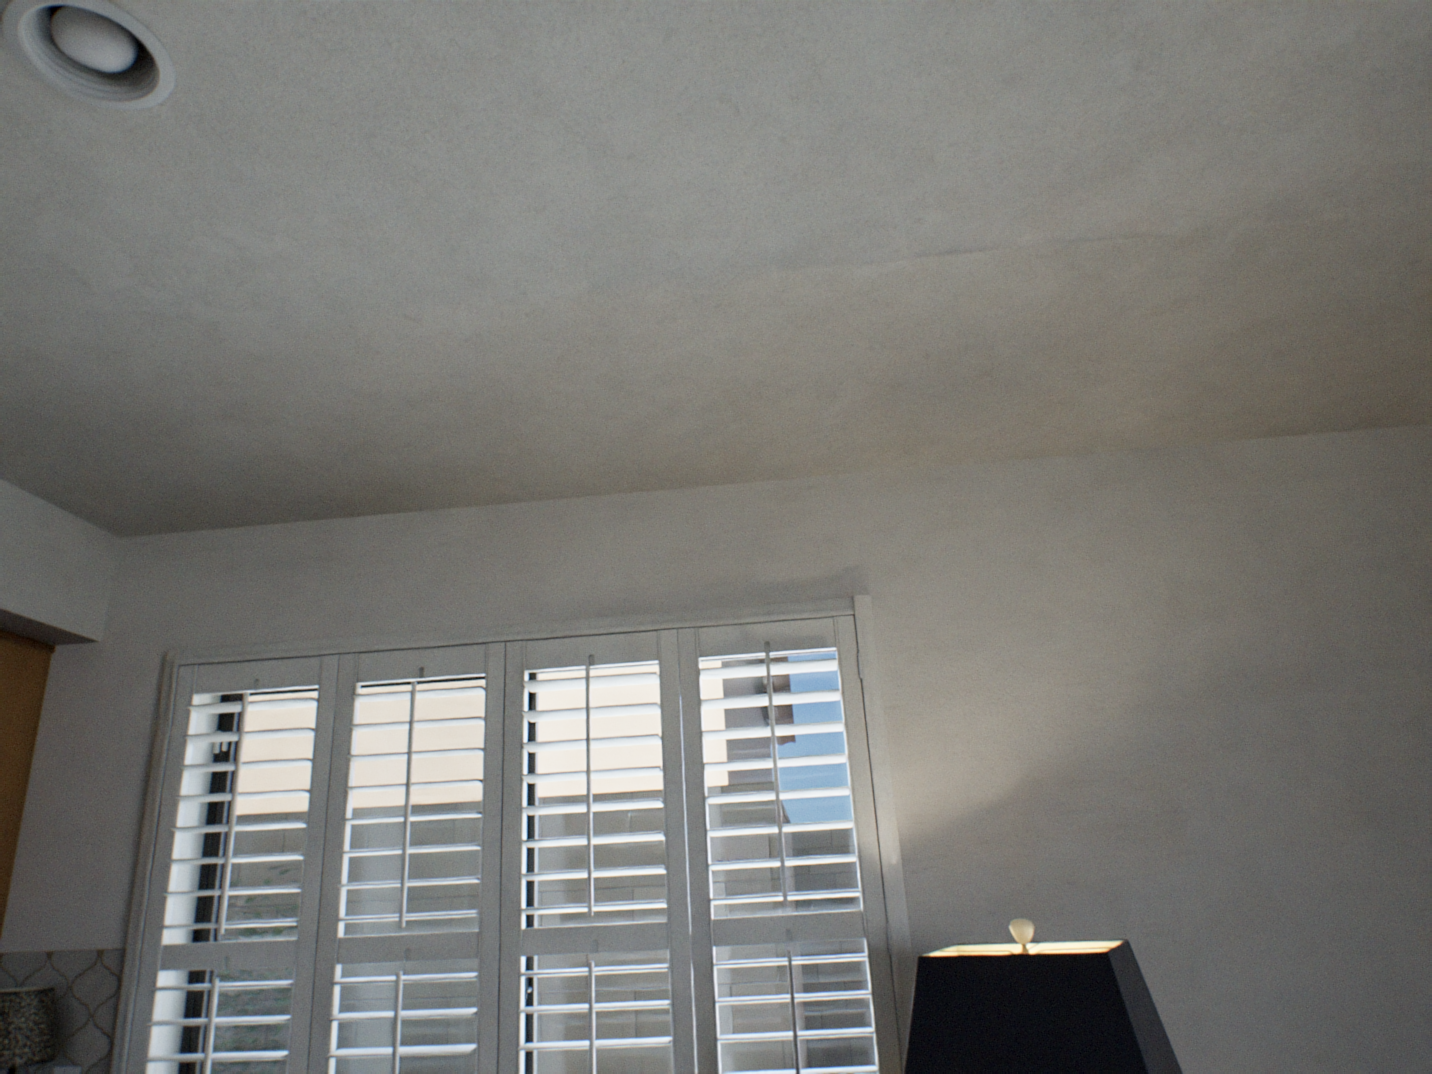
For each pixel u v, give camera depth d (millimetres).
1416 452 2431
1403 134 1425
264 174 1380
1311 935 2071
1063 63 1269
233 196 1419
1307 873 2115
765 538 2514
